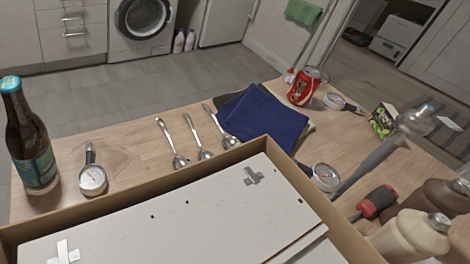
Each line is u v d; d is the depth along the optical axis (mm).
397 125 275
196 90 1771
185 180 425
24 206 393
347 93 1809
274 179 396
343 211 405
